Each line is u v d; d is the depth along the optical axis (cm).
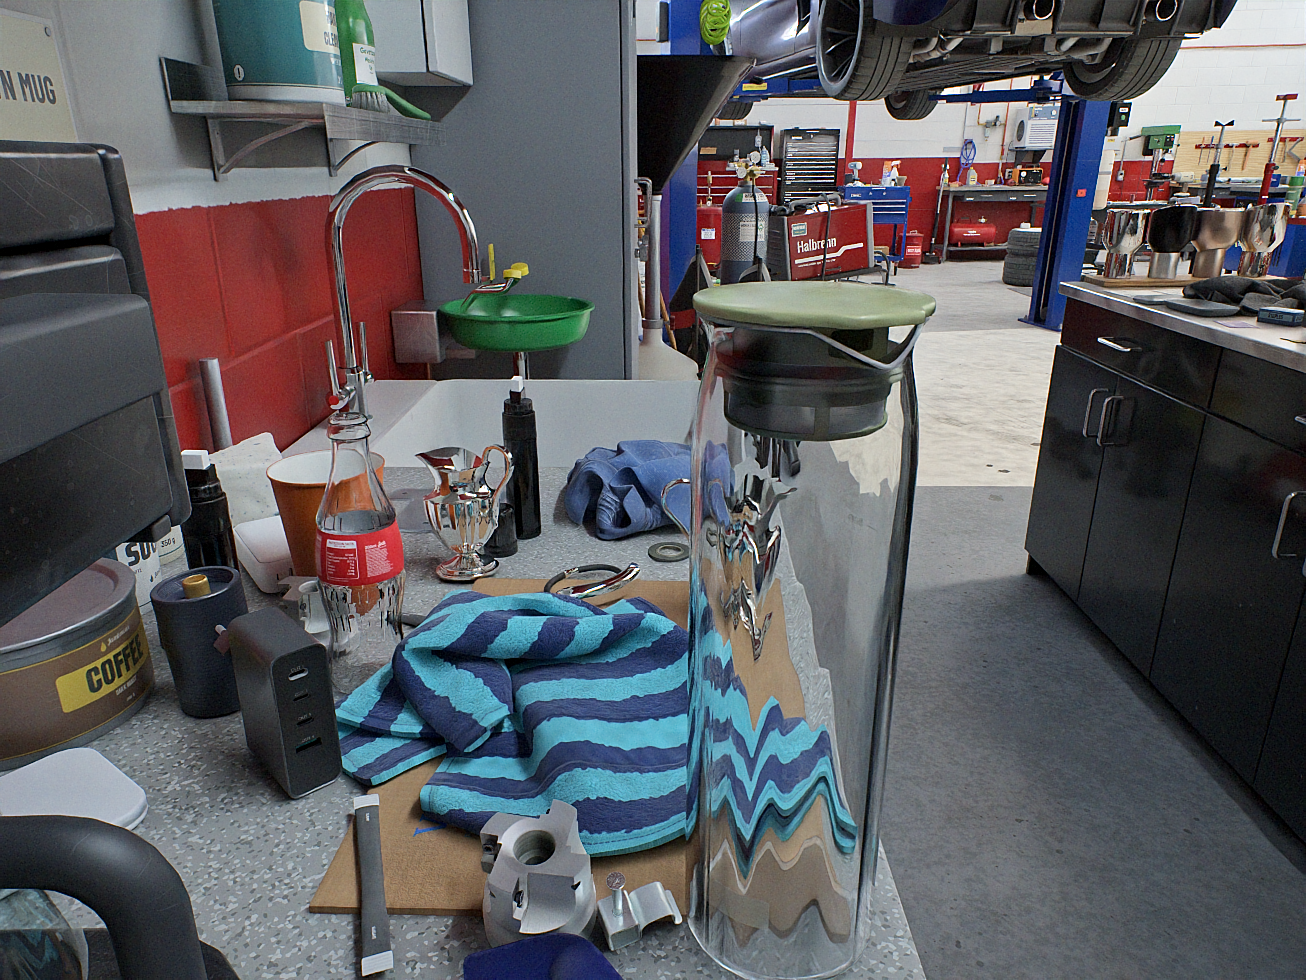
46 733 51.0
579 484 82.3
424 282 194.2
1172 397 204.0
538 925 37.3
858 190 993.6
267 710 46.8
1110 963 149.1
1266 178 629.6
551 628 52.5
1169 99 1131.1
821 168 1115.2
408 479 95.9
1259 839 176.3
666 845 44.1
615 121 183.0
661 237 641.8
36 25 75.6
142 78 91.1
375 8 148.4
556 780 45.6
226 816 46.8
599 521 80.1
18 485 21.6
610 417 163.0
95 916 40.9
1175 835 177.0
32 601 22.1
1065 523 255.8
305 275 131.4
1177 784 191.2
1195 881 166.0
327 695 47.6
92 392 20.1
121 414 25.5
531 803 45.9
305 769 47.9
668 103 291.8
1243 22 1102.8
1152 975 147.1
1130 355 221.8
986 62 510.9
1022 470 382.3
